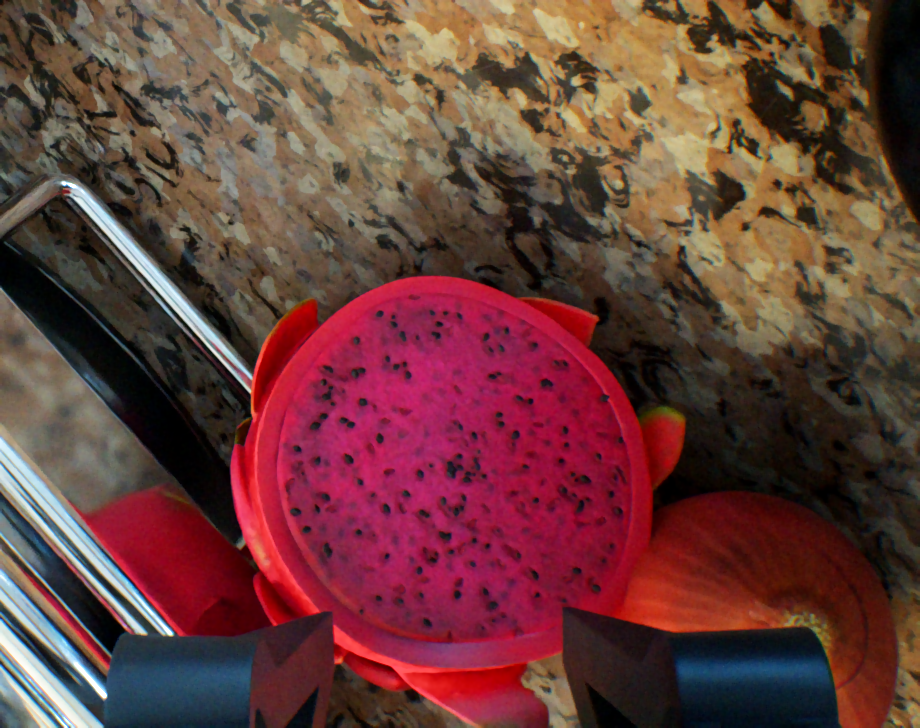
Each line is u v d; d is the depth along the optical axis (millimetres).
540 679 447
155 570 372
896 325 379
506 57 395
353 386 369
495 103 400
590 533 370
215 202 438
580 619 272
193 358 456
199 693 221
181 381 460
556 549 367
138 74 434
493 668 374
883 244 375
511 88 397
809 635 214
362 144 416
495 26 393
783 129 375
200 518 394
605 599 366
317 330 371
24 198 428
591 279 405
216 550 390
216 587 382
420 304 377
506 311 381
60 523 364
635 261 399
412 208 417
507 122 400
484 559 364
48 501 365
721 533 361
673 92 382
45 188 433
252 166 430
